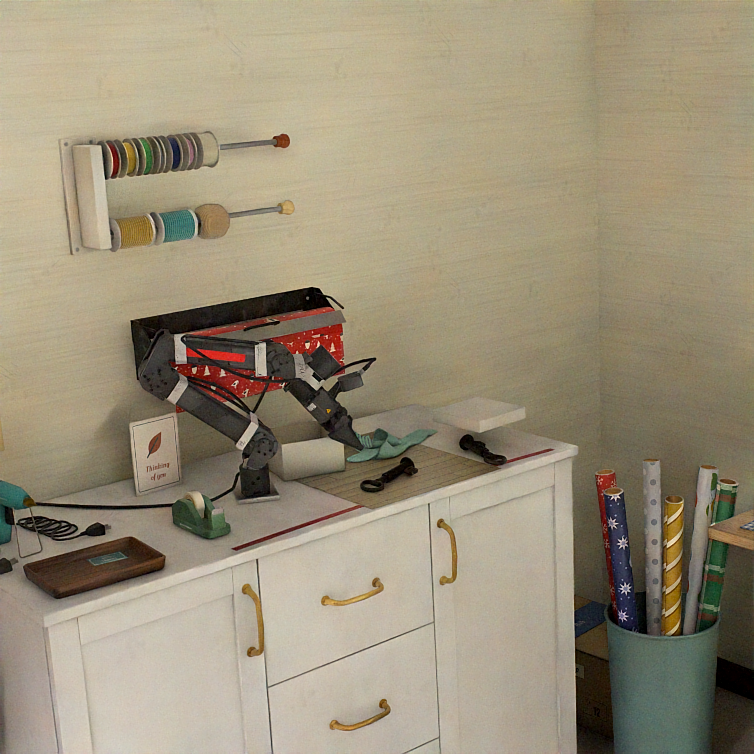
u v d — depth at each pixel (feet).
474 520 9.477
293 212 10.368
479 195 11.556
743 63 10.974
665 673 10.356
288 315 10.128
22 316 9.104
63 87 9.033
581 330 12.635
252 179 10.088
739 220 11.301
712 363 11.812
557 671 10.283
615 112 12.125
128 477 9.816
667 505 9.921
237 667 8.367
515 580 9.841
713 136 11.343
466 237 11.537
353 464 9.777
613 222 12.394
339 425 8.904
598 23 12.080
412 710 9.348
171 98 9.555
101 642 7.724
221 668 8.290
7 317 9.038
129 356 9.667
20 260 9.033
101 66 9.182
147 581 7.804
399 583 9.083
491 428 9.804
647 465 10.840
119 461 9.749
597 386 12.900
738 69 11.023
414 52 10.868
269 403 10.507
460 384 11.762
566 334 12.514
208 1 9.620
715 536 9.519
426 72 10.978
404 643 9.199
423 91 10.990
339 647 8.835
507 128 11.640
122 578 7.811
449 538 9.313
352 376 9.095
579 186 12.315
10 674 8.060
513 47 11.537
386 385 11.231
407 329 11.280
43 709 7.742
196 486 9.480
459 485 9.239
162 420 9.375
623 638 10.465
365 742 9.115
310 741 8.804
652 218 12.026
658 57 11.633
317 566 8.610
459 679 9.633
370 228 10.866
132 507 9.067
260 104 10.029
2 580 7.936
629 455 12.796
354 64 10.512
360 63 10.547
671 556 10.047
